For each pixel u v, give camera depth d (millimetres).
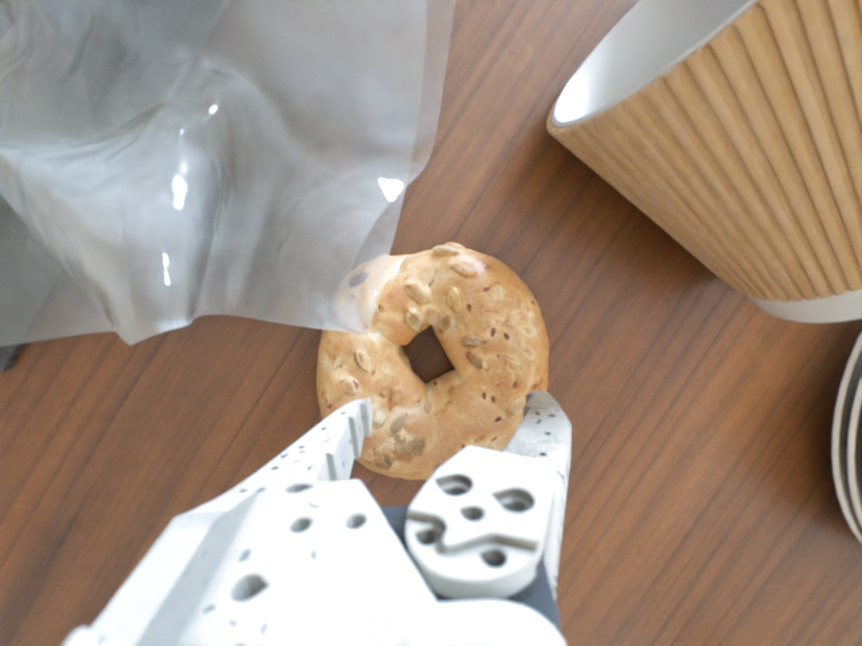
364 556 58
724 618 225
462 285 154
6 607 179
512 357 157
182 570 68
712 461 210
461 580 55
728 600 224
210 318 172
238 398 178
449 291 156
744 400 207
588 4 172
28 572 178
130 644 57
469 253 161
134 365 171
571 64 174
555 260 186
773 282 142
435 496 68
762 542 221
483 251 181
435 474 73
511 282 158
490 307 155
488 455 82
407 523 65
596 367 195
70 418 171
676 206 132
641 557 213
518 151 177
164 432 176
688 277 194
